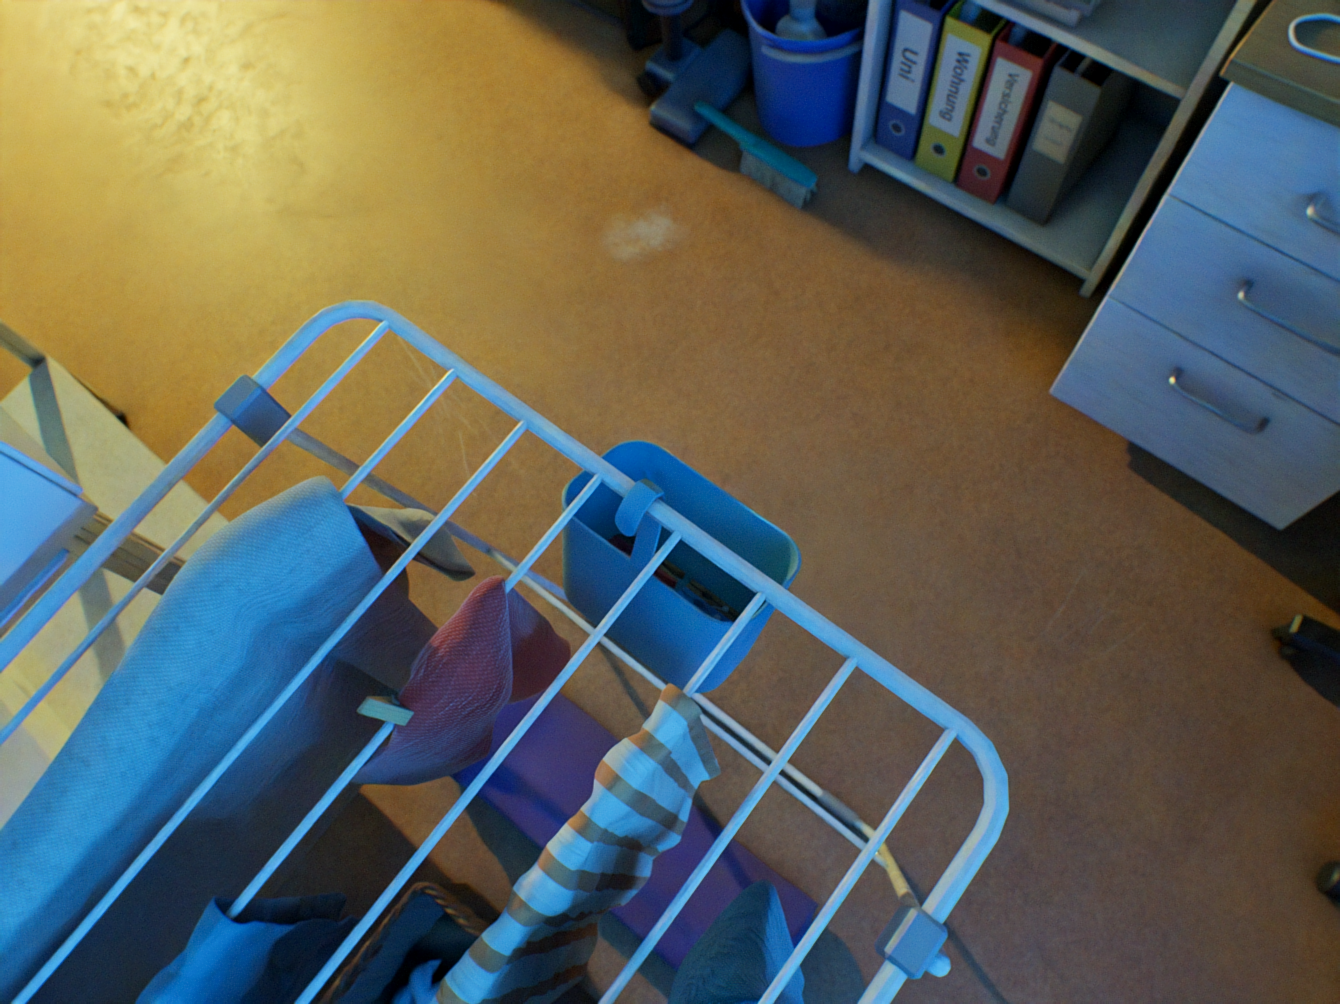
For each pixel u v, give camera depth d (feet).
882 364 5.349
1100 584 4.807
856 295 5.516
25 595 2.256
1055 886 4.362
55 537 2.177
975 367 5.283
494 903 4.591
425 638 2.472
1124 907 4.302
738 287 5.619
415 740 1.877
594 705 4.863
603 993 4.408
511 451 5.409
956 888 1.641
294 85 6.539
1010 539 4.933
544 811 4.547
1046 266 5.450
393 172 6.182
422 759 1.964
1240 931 4.217
